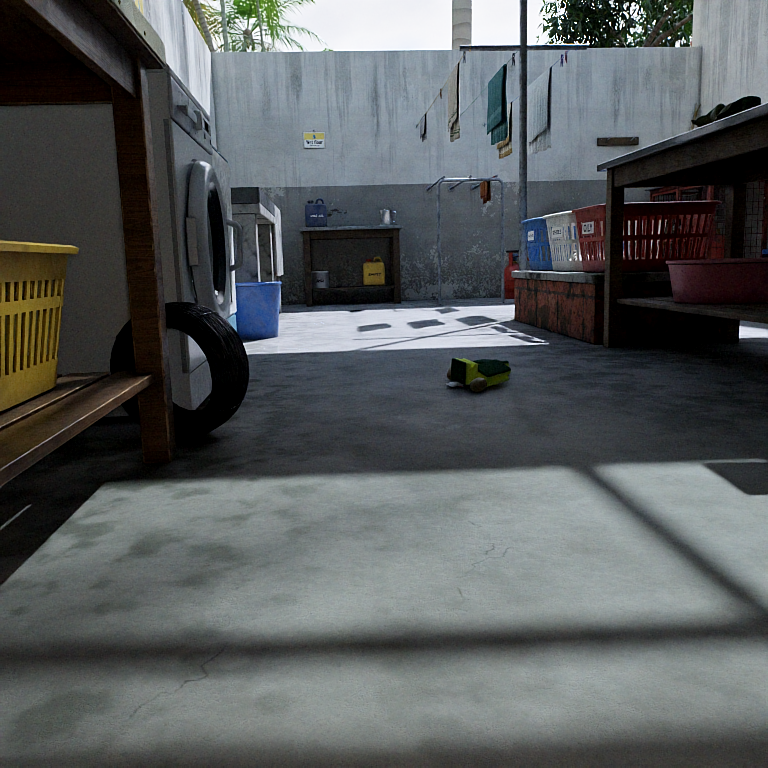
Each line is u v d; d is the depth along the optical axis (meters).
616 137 6.881
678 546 0.936
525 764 0.542
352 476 1.288
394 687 0.645
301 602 0.813
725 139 2.052
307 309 6.105
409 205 6.863
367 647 0.714
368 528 1.033
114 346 1.568
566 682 0.645
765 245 5.945
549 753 0.553
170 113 1.698
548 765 0.540
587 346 3.031
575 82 6.791
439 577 0.866
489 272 7.020
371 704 0.622
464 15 8.379
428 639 0.725
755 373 2.237
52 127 1.681
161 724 0.603
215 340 1.508
